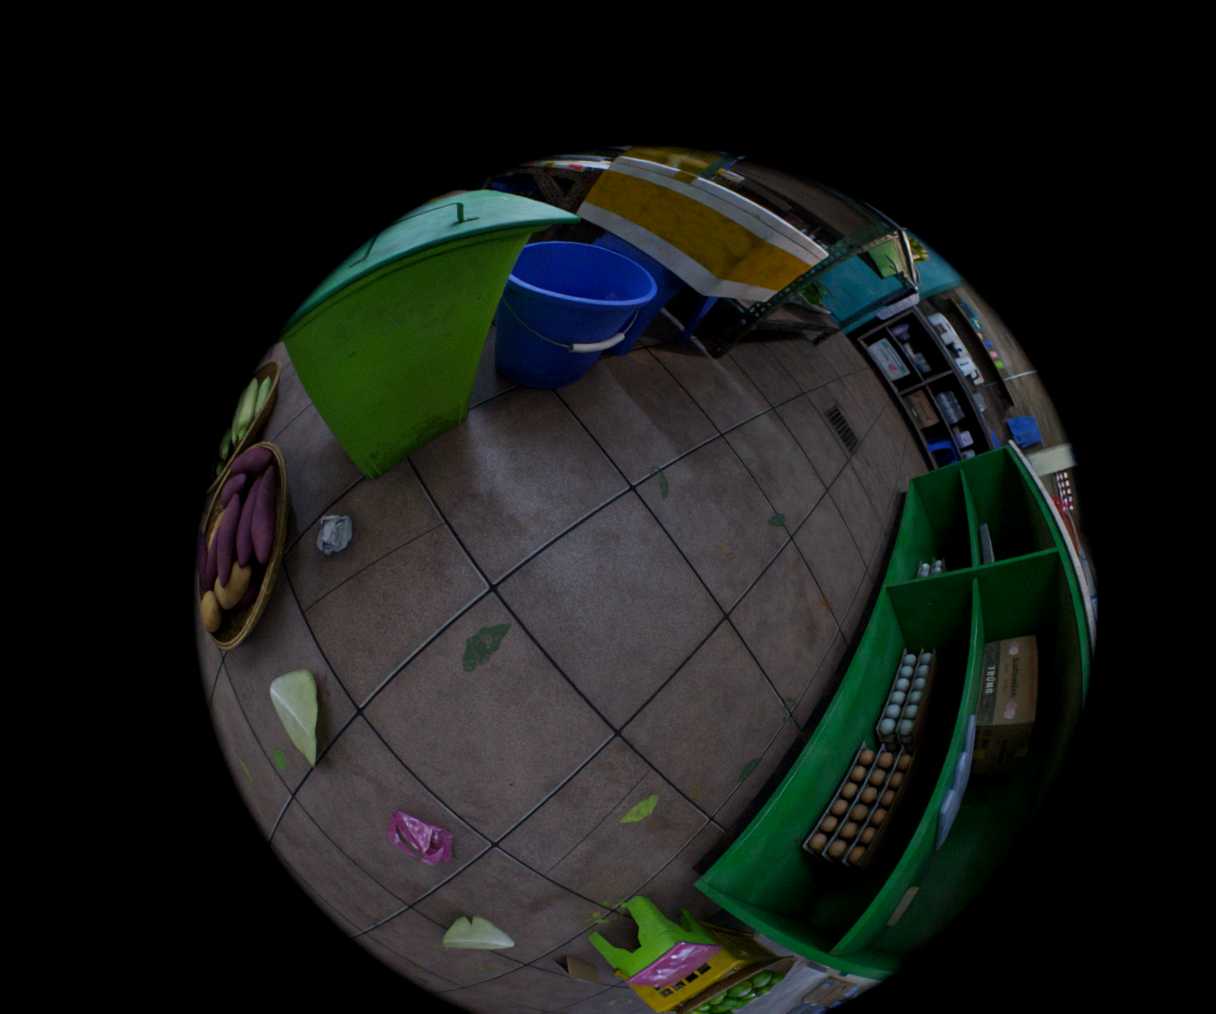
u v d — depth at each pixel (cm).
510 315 34.6
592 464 56.6
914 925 23.7
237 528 16.0
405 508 41.4
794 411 90.7
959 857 32.9
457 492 45.5
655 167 14.1
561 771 47.4
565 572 52.3
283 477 23.9
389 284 10.0
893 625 83.5
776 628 71.3
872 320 141.7
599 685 52.3
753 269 34.2
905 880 26.4
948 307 78.9
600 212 29.9
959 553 119.6
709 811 58.2
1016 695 36.0
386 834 30.9
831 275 124.5
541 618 49.7
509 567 48.4
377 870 26.9
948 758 33.5
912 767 51.4
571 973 31.6
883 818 45.9
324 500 33.7
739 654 65.6
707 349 75.9
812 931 39.4
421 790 36.5
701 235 28.5
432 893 31.1
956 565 124.6
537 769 45.8
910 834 56.9
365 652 36.2
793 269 36.2
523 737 45.7
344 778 29.8
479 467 47.5
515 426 50.8
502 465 49.3
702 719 59.9
